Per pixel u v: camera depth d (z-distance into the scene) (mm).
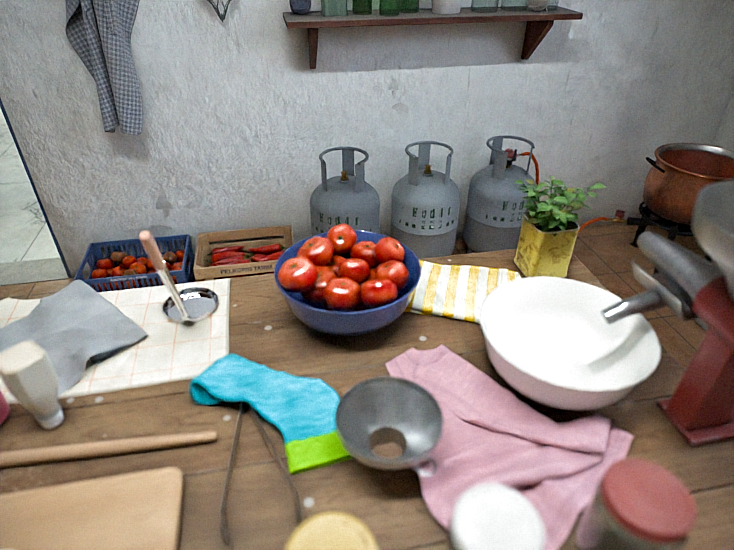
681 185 2113
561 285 884
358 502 650
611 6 2140
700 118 2531
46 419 754
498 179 2198
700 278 673
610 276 2385
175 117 2054
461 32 2083
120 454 708
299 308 836
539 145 2442
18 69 1856
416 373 828
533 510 497
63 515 618
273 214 2376
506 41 2137
